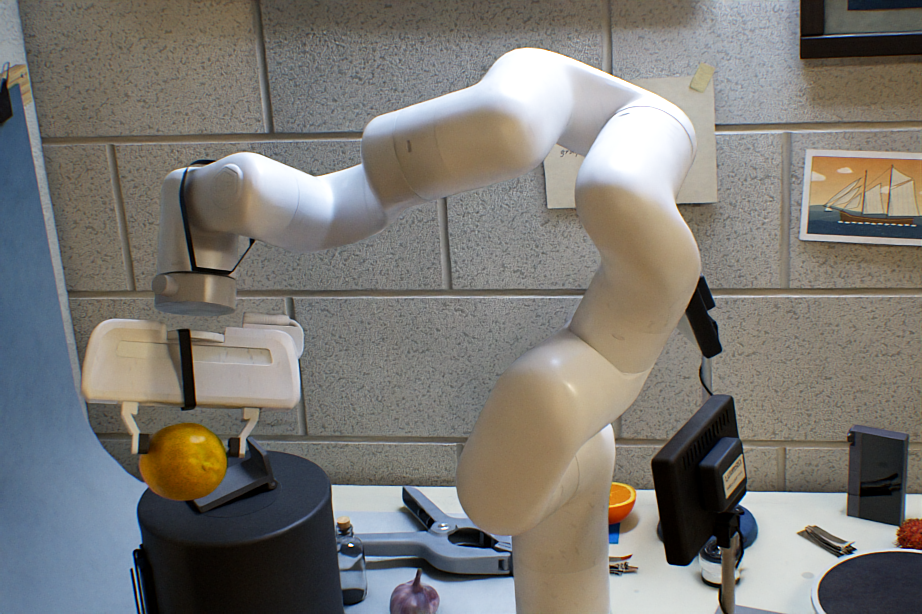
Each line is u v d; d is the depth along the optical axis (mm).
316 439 2042
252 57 1850
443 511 1961
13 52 1855
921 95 1759
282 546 1550
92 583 1803
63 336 1925
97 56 1877
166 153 1913
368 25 1816
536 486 1379
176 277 1449
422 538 1834
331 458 2047
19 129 1810
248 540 1531
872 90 1765
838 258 1846
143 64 1873
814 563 1800
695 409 1947
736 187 1830
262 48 1848
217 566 1537
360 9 1810
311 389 2011
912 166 1790
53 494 1852
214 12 1836
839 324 1878
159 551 1560
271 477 1612
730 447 1343
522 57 1359
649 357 1382
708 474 1318
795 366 1906
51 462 1873
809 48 1738
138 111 1897
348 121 1865
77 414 1956
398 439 2026
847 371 1900
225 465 1458
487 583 1800
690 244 1290
